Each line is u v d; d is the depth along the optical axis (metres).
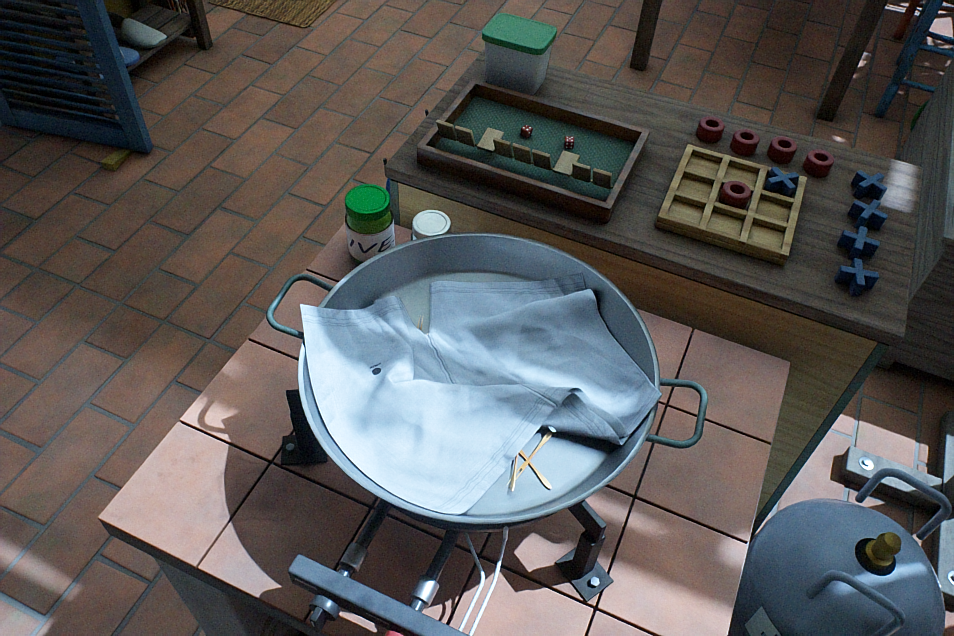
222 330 1.985
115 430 1.785
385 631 0.896
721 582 0.949
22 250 2.138
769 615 1.213
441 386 0.924
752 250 1.160
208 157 2.423
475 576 0.942
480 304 1.031
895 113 2.728
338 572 0.868
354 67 2.779
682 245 1.178
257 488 1.005
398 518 0.988
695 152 1.296
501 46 1.355
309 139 2.503
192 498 0.993
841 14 3.168
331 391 0.931
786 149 1.300
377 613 0.829
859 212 1.221
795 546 1.214
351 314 1.003
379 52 2.851
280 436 1.056
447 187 1.246
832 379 1.187
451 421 0.912
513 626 0.905
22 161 2.377
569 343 1.001
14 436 1.767
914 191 1.283
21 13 2.128
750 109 2.710
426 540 0.969
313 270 1.258
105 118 2.348
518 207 1.219
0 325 1.968
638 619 0.916
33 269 2.097
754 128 1.379
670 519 1.000
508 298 1.047
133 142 2.386
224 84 2.681
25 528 1.624
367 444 0.894
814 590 1.133
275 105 2.618
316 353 0.937
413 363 0.949
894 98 2.788
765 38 3.021
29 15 2.125
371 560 0.949
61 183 2.319
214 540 0.960
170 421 1.804
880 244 1.197
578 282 1.038
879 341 1.099
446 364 0.967
